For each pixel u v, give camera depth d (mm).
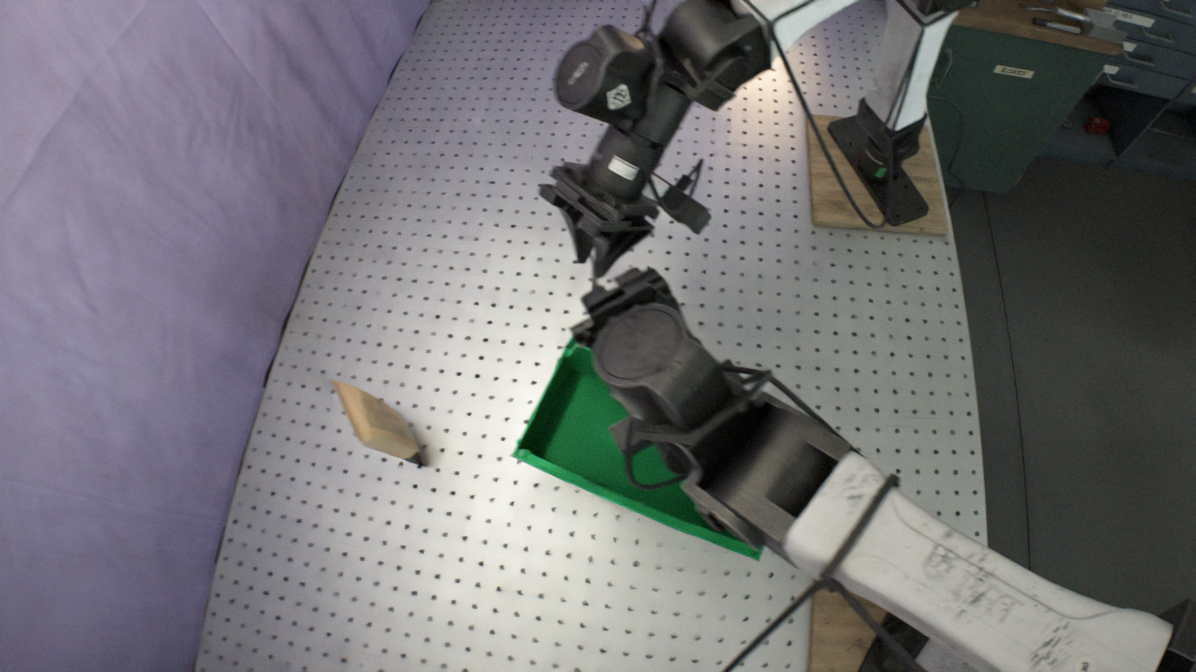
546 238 798
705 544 599
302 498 629
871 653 512
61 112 379
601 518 617
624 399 312
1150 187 1798
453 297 759
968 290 1633
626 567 590
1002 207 1773
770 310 733
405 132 909
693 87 450
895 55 581
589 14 1033
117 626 422
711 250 779
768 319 727
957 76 1324
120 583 435
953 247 767
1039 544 1265
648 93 438
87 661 375
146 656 451
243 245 653
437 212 827
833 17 1011
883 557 244
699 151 862
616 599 574
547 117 908
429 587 581
